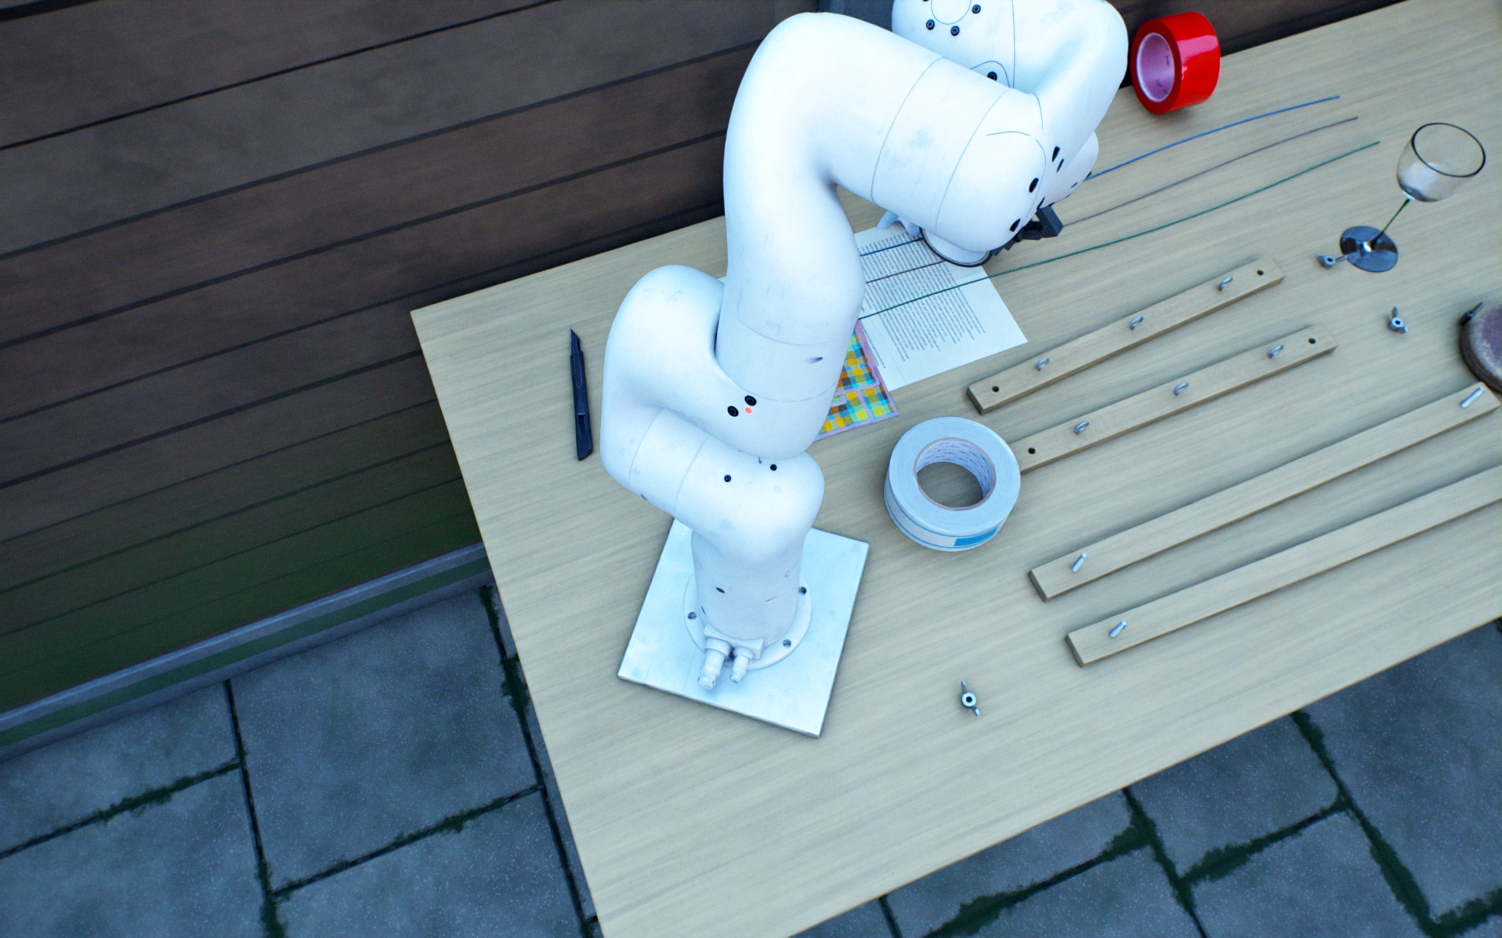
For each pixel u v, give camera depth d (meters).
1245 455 1.132
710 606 0.932
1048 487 1.112
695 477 0.760
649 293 0.695
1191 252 1.252
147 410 1.223
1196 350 1.191
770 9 1.080
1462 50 1.408
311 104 0.968
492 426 1.136
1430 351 1.194
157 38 0.860
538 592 1.053
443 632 1.904
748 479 0.751
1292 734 1.843
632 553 1.073
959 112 0.555
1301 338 1.183
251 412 1.297
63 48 0.838
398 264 1.181
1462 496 1.098
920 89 0.561
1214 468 1.125
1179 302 1.202
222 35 0.880
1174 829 1.771
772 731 0.995
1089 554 1.064
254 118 0.958
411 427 1.450
